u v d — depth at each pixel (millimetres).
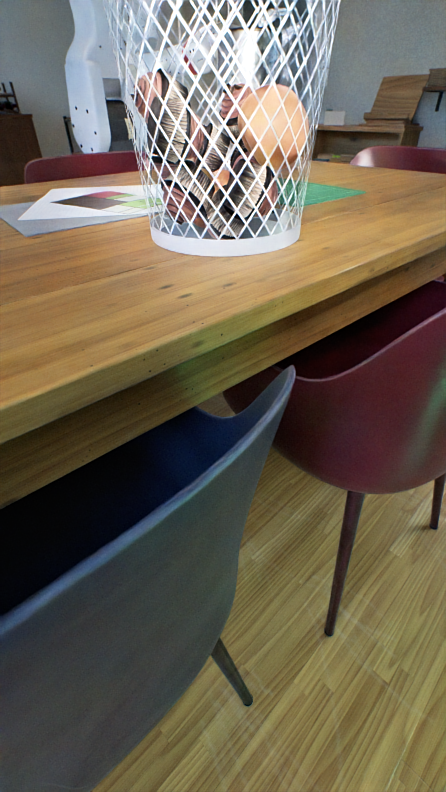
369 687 748
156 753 675
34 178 1062
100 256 490
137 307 365
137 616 184
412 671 768
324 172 1067
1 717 144
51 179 1109
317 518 1054
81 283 417
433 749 675
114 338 317
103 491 577
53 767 239
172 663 300
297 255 485
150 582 168
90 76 1135
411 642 810
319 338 570
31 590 461
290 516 1060
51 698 170
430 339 379
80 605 131
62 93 4145
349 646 805
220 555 251
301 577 923
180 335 320
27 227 599
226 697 737
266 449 214
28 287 408
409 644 807
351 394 469
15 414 253
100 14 1092
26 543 511
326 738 689
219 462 154
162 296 385
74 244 533
